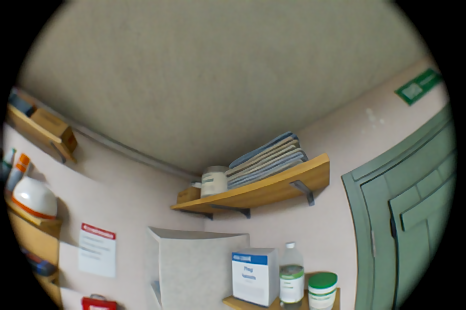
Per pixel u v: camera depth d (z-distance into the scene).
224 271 0.304
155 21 0.123
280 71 0.281
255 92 0.355
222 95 0.365
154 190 0.616
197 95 0.358
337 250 0.197
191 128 0.491
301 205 0.381
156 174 0.669
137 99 0.326
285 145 0.267
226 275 0.298
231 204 0.425
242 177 0.341
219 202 0.383
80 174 0.281
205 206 0.467
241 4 0.116
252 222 0.510
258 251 0.323
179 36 0.181
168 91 0.329
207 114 0.433
